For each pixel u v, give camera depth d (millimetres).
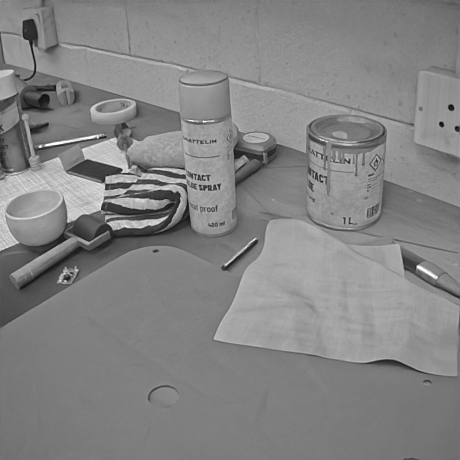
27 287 746
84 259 797
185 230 849
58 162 1074
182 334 655
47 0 1490
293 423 539
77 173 1011
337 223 824
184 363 616
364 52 892
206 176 780
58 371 609
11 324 677
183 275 751
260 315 667
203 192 793
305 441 520
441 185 895
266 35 1018
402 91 874
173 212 823
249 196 927
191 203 817
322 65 962
